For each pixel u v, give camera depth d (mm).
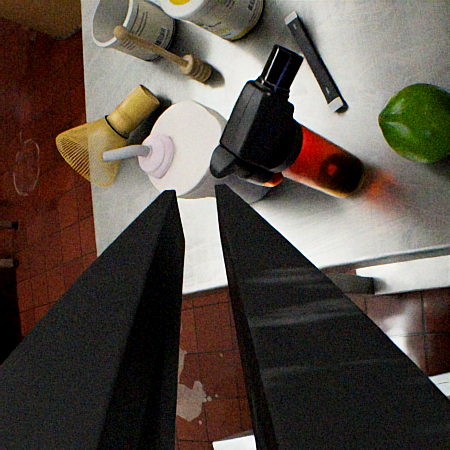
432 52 299
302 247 397
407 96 269
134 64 478
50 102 1981
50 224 2099
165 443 62
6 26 2151
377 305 1244
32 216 2188
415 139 278
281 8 362
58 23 1719
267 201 410
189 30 425
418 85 271
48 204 2089
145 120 482
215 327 1595
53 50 1920
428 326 1171
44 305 2225
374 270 1029
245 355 59
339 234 375
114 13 426
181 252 69
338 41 339
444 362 1161
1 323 2538
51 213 2082
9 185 2294
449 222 321
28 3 1564
